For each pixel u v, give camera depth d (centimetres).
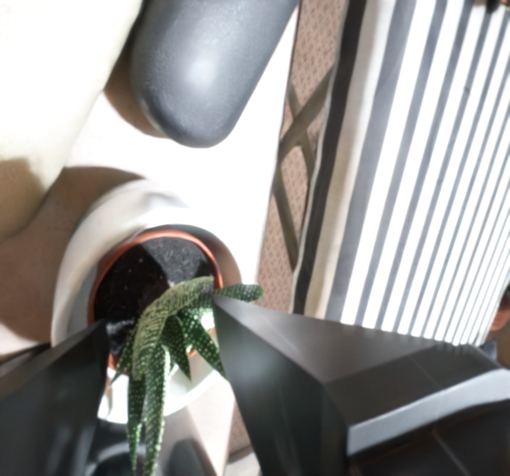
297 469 5.2
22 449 5.4
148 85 11.7
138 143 15.3
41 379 6.1
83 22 9.8
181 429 14.9
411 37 15.4
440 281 27.3
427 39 16.1
